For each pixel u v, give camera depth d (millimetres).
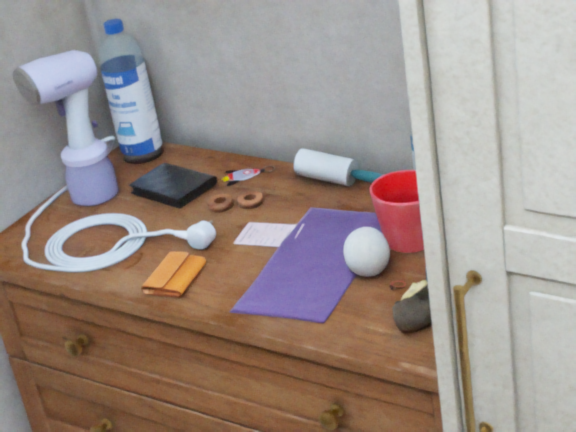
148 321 1879
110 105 2212
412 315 1653
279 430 1844
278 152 2209
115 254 1970
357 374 1688
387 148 2071
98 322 1950
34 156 2219
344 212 1986
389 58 1974
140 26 2232
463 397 1281
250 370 1819
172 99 2284
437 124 1172
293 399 1800
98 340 1988
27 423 2319
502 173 1169
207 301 1825
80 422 2143
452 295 1273
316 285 1815
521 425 1325
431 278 1263
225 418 1901
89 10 2274
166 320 1829
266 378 1809
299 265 1870
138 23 2231
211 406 1904
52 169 2265
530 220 1180
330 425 1723
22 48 2150
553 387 1267
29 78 1990
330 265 1857
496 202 1182
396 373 1624
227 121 2237
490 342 1278
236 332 1756
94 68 2055
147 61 2268
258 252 1925
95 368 2021
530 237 1181
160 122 2332
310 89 2094
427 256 1251
